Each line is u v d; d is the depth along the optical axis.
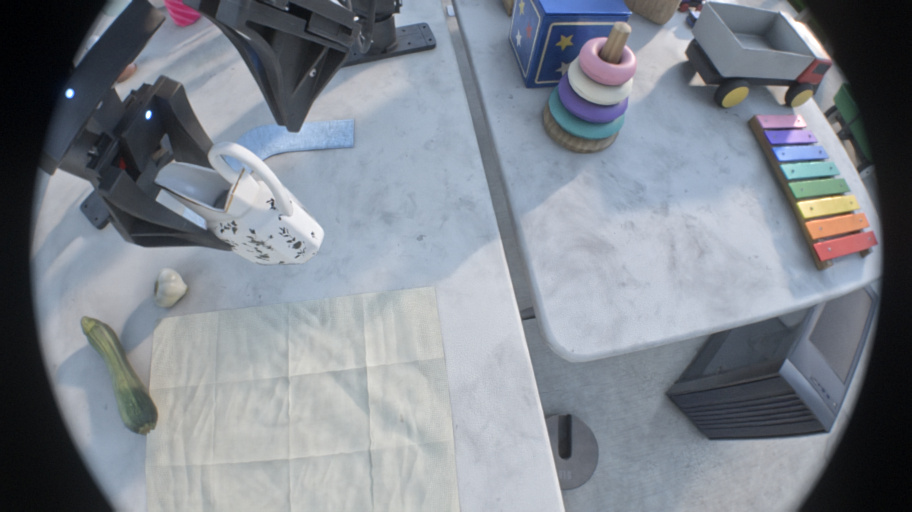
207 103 0.590
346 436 0.396
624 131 0.600
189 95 0.597
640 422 1.098
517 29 0.623
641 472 1.037
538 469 0.391
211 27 0.679
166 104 0.248
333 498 0.369
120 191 0.219
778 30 0.606
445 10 1.895
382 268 0.480
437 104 0.604
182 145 0.290
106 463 0.359
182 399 0.399
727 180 0.571
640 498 1.006
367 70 0.632
